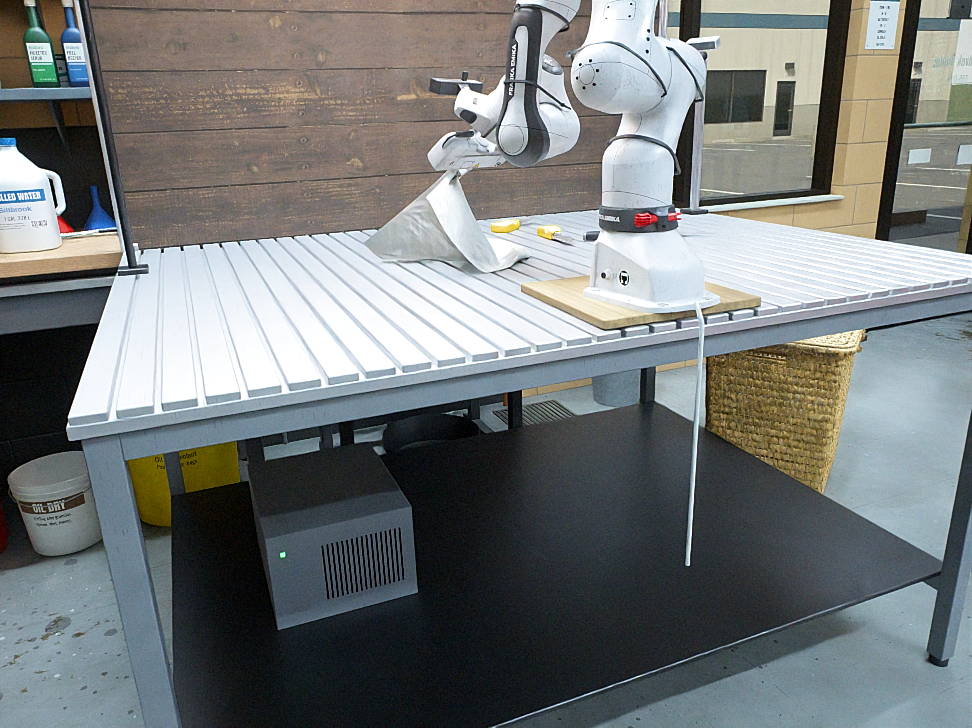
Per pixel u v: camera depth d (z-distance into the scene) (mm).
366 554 1531
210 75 1858
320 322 1207
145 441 861
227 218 1967
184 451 2280
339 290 1375
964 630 1777
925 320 4281
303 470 1715
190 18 1807
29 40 2049
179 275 1565
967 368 3506
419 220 1577
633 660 1388
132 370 962
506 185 2240
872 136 3717
